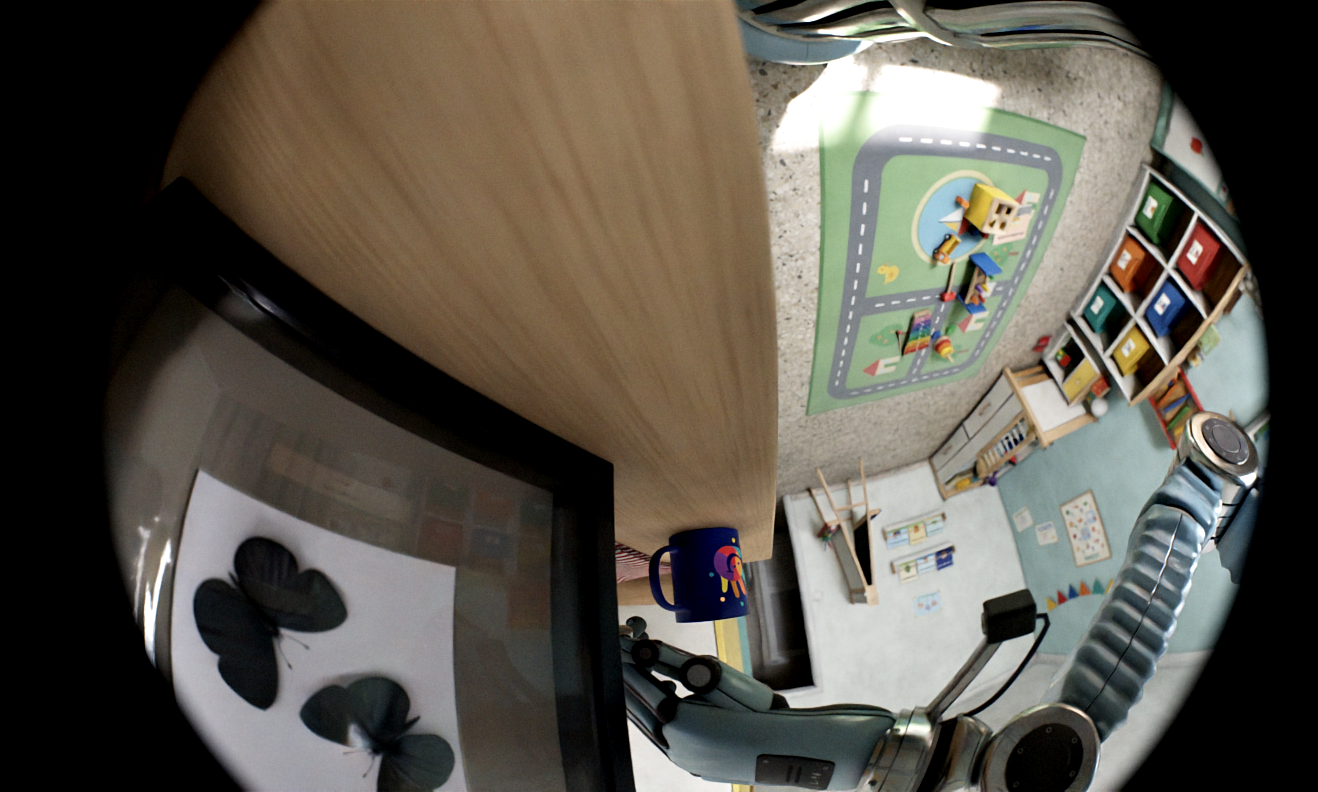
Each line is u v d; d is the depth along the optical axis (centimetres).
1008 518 249.7
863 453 269.4
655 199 7.3
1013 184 71.4
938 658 206.4
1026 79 36.5
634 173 6.6
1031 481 214.7
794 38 35.2
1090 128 36.7
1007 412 179.0
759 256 8.9
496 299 9.1
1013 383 168.0
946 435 266.5
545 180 6.4
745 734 11.6
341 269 6.7
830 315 132.3
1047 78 31.7
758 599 455.4
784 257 108.4
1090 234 77.6
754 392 14.5
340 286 7.1
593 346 11.3
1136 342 75.3
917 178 78.8
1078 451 152.6
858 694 213.6
